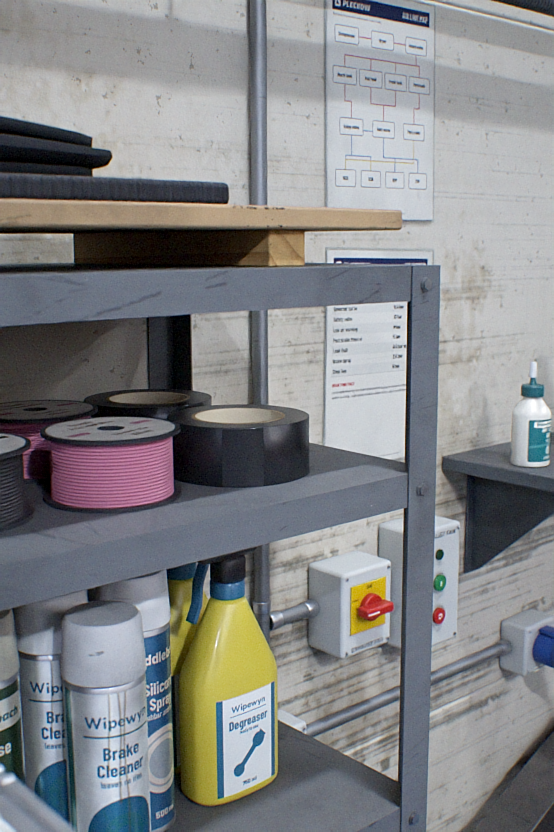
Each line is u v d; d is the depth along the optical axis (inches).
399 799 37.36
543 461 57.09
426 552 35.79
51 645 31.81
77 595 32.25
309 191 51.17
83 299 25.60
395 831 36.77
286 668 54.22
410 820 37.06
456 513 62.36
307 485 33.15
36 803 17.13
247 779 37.48
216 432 32.68
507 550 66.47
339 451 38.55
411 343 33.93
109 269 30.09
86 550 26.56
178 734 38.97
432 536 35.91
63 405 36.01
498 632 66.97
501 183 61.39
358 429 55.44
